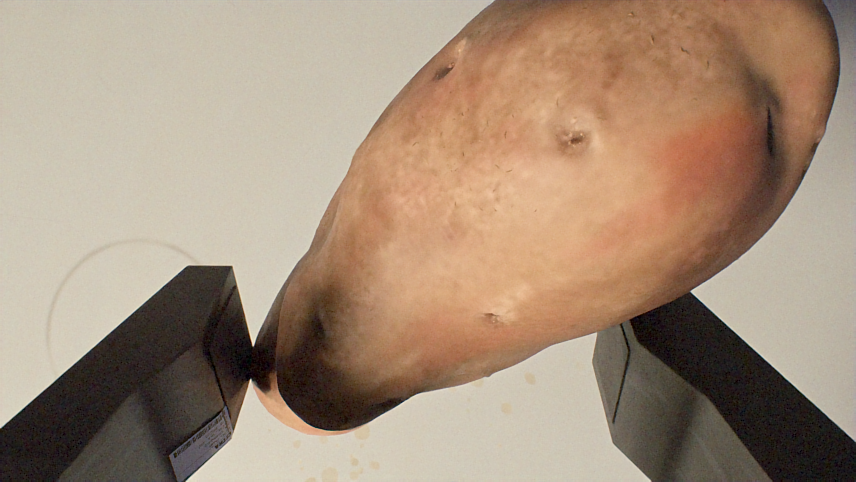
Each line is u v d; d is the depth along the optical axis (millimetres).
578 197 67
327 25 229
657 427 101
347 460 219
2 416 228
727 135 64
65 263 231
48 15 237
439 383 98
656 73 63
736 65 65
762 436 83
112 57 234
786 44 68
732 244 74
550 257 73
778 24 68
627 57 64
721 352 96
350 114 226
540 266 74
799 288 212
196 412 107
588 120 64
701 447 93
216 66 231
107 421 90
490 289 80
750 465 82
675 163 64
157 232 229
